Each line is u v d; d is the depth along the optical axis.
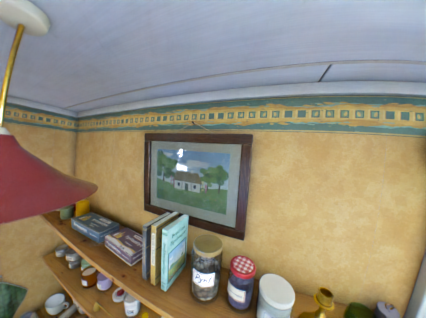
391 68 0.236
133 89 0.459
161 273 0.333
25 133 0.565
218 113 0.444
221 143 0.407
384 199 0.288
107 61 0.306
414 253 0.258
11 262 0.493
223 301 0.318
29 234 0.587
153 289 0.330
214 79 0.371
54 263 0.604
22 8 0.130
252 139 0.372
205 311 0.290
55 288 0.677
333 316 0.277
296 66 0.284
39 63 0.289
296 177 0.361
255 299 0.328
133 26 0.211
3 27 0.163
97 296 0.500
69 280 0.537
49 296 0.637
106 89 0.462
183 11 0.185
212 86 0.411
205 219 0.449
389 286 0.274
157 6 0.177
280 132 0.376
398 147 0.279
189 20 0.200
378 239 0.290
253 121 0.403
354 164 0.313
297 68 0.292
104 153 0.675
